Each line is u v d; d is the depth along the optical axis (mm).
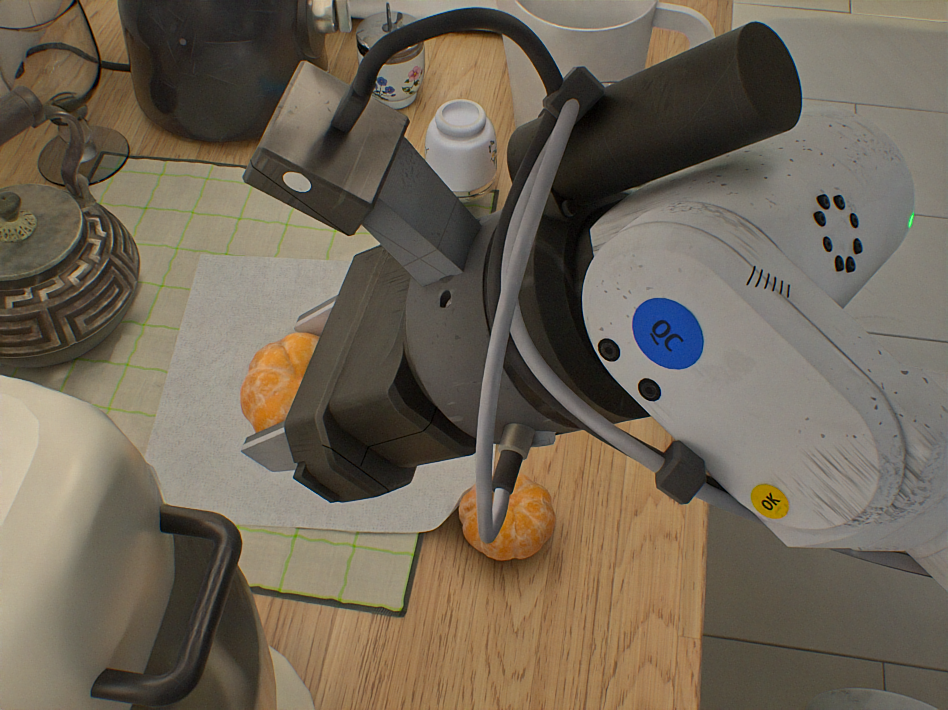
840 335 337
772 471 357
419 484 819
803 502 355
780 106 365
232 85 979
